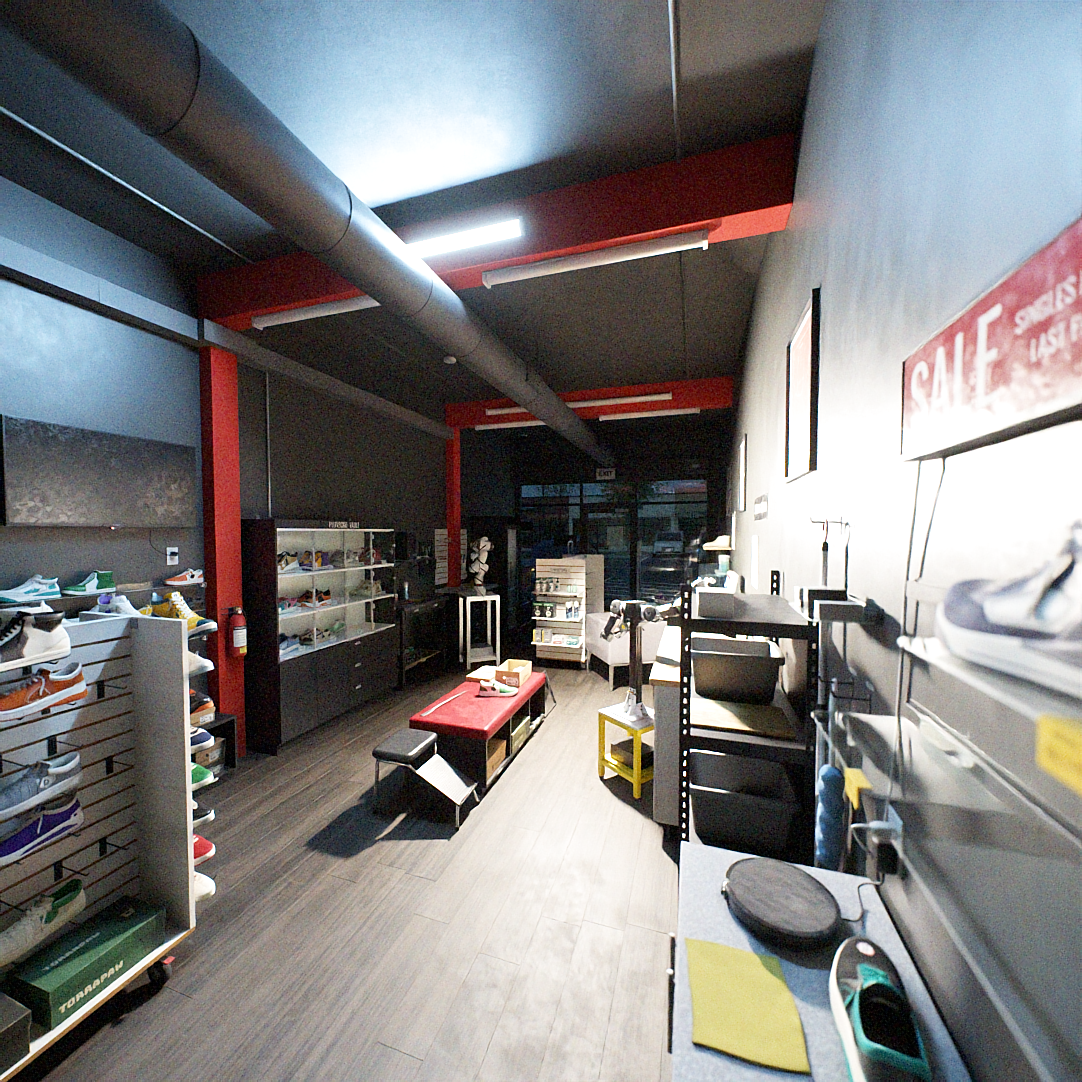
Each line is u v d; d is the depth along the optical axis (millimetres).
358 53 1776
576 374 5415
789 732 1674
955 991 764
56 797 1677
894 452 1020
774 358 2586
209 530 3370
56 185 2452
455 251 2675
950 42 810
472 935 1987
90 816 1773
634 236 2372
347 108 2007
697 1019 776
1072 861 515
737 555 4644
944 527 813
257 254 3064
